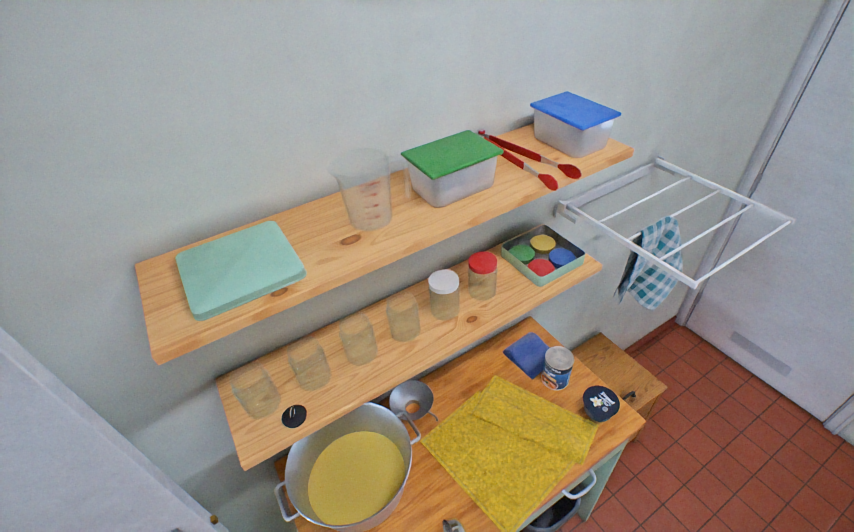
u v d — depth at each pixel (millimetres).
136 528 856
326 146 818
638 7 1060
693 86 1382
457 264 1219
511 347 1488
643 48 1153
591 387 1324
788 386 2257
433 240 770
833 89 1634
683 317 2632
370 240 761
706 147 1660
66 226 660
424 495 1174
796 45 1604
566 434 1273
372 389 935
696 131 1551
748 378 2390
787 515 1890
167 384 917
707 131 1595
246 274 685
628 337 2398
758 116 1759
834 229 1810
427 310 1096
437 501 1161
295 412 890
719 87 1471
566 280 1153
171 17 593
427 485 1193
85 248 691
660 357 2515
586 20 994
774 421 2203
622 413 1322
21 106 560
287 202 837
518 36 917
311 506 1123
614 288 1922
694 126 1524
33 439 634
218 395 1011
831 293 1915
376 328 1060
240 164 750
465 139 853
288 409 896
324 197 870
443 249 1159
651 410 1952
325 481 1170
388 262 739
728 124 1655
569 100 970
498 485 1181
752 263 2158
